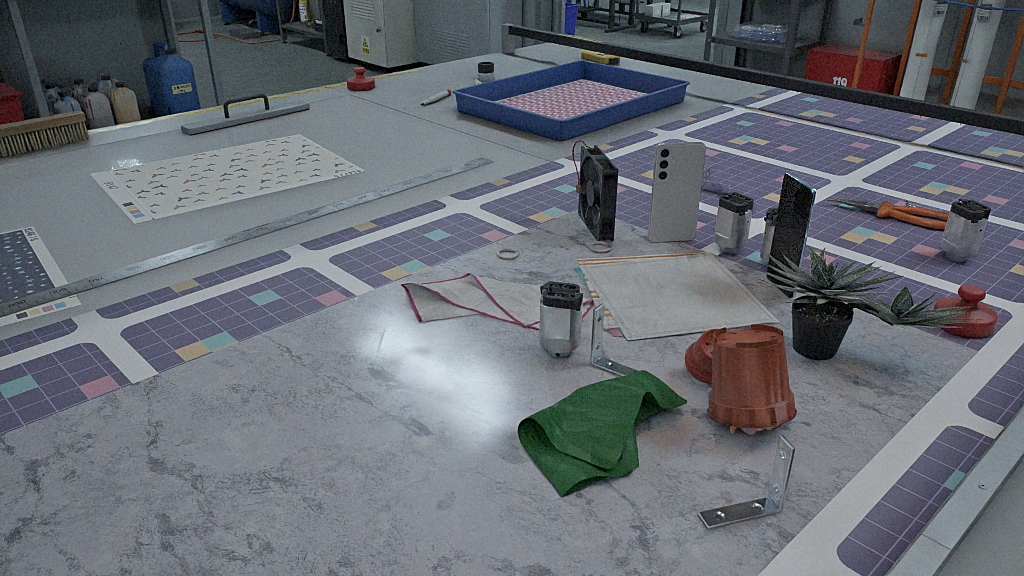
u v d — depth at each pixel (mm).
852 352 961
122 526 706
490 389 890
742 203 1161
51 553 679
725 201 1170
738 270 1154
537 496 740
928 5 3421
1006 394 888
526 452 795
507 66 2323
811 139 1709
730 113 1888
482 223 1305
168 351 960
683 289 1093
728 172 1525
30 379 907
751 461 785
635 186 1458
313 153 1617
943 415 854
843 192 1433
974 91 3417
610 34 7436
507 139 1706
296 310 1048
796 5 3710
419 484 754
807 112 1895
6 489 748
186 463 780
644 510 724
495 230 1280
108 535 697
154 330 1003
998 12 3267
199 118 1834
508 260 1181
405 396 878
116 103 4516
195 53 6605
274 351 958
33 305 1054
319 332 998
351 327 1009
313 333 995
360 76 2071
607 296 1074
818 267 897
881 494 746
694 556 677
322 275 1138
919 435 823
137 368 927
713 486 753
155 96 4732
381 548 683
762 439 815
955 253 1169
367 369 925
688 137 1721
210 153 1613
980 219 1138
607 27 7754
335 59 6443
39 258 1183
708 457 790
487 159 1585
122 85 4510
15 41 4542
